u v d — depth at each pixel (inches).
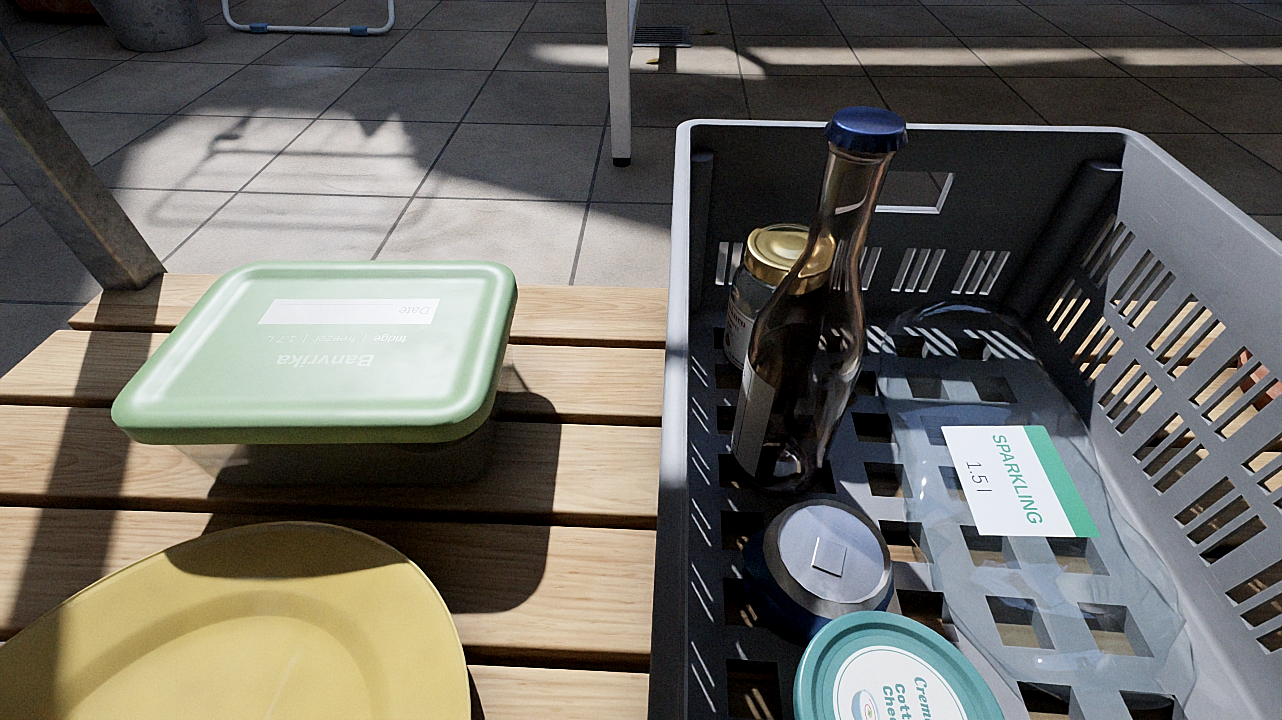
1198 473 12.61
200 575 12.88
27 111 17.37
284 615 12.64
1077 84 58.08
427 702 11.07
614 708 11.65
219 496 15.11
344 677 11.81
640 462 15.82
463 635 12.64
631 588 13.36
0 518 14.72
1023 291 18.01
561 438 16.40
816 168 16.16
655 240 38.92
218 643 12.30
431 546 14.10
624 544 14.12
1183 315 20.12
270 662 12.03
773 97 56.30
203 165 46.30
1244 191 43.12
